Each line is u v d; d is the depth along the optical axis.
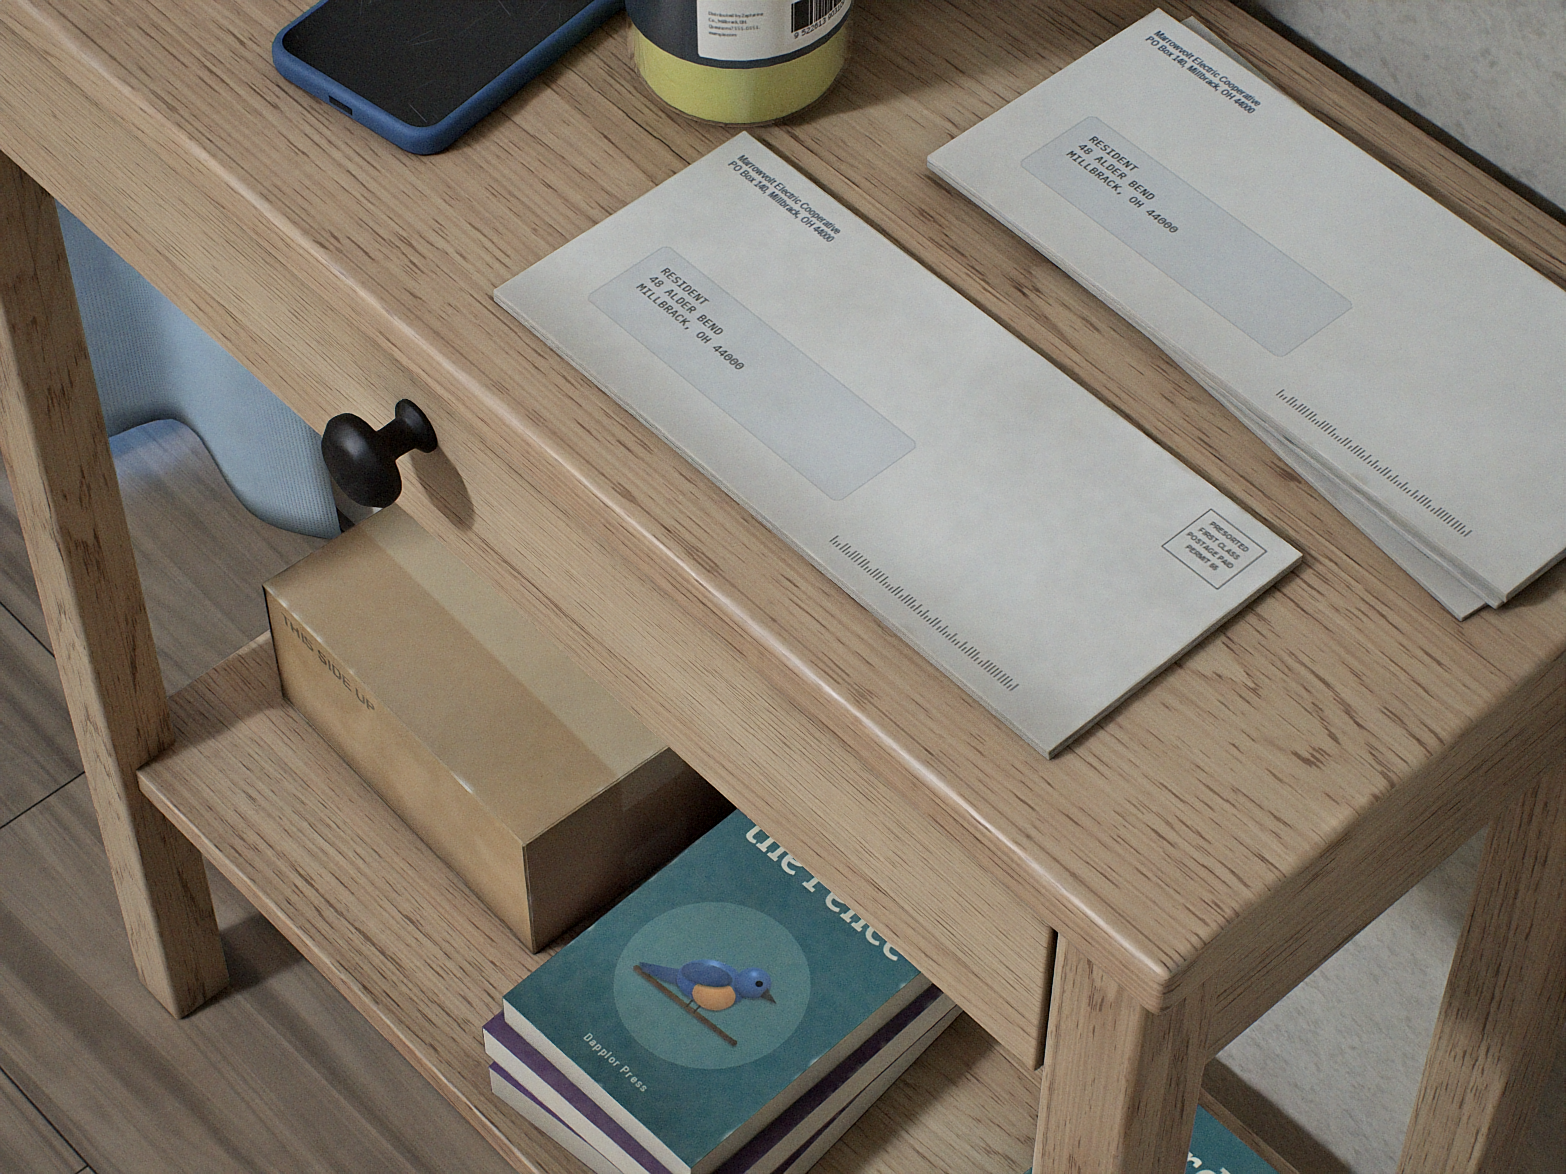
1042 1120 1.089
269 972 1.880
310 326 1.191
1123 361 1.072
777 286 1.086
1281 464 1.046
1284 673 0.997
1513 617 1.009
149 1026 1.859
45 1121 1.823
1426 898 1.421
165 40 1.164
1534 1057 1.335
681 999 1.538
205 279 1.242
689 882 1.577
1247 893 0.949
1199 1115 1.551
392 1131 1.819
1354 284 1.081
